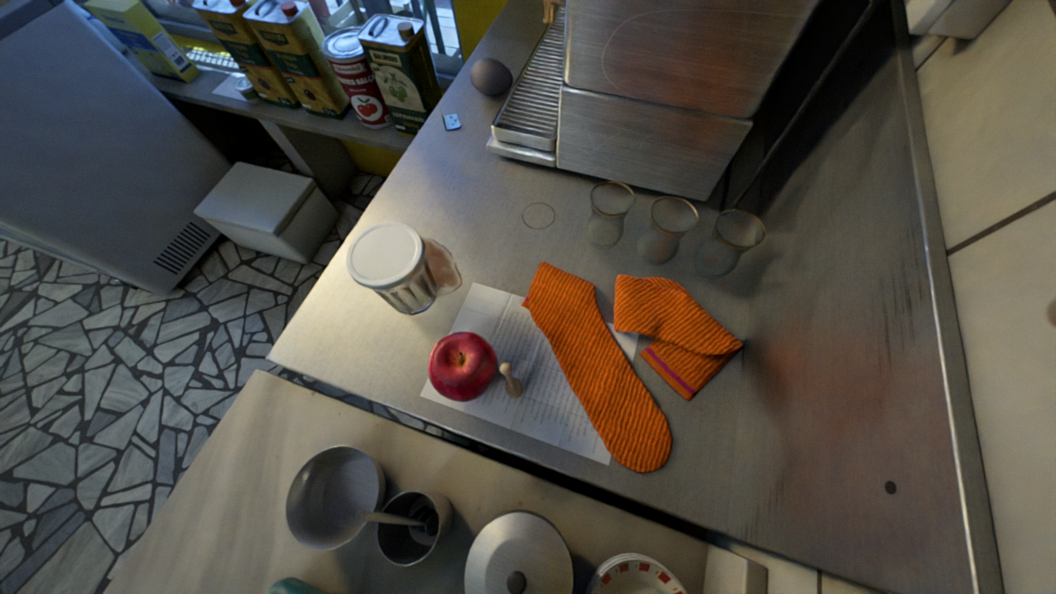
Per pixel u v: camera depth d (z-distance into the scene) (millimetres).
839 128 385
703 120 434
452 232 549
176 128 1347
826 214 361
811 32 545
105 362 1414
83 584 1100
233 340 1437
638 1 354
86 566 1120
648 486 391
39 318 1509
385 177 1796
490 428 423
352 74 1050
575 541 388
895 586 193
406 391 445
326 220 1612
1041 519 154
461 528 397
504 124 602
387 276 392
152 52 1272
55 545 1147
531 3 824
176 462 1245
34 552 1141
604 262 517
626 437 408
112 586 384
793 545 273
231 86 1342
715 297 487
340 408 458
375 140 1191
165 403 1335
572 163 561
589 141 515
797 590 272
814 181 404
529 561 324
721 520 376
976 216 221
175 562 392
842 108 391
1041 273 180
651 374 444
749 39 351
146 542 401
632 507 795
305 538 363
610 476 397
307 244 1543
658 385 438
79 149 1129
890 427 223
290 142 1423
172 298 1531
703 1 337
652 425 414
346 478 418
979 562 163
